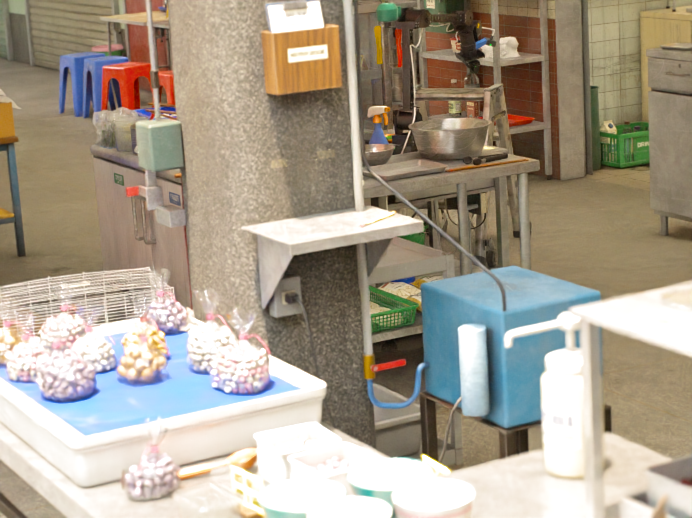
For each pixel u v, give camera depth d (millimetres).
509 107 9943
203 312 4199
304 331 4076
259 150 3937
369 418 4217
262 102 3920
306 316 3932
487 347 3924
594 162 9818
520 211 6099
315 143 4004
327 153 4024
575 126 9577
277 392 3551
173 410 3474
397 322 5932
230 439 3456
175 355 3870
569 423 2635
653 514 1946
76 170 10907
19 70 16938
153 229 6927
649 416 5548
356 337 4150
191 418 3392
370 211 4030
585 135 9702
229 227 3988
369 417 4216
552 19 9432
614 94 10122
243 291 4008
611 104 10124
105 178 7325
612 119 10146
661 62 7853
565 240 8121
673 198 7935
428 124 6349
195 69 4006
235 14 3859
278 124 3949
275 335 4040
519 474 2692
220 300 4094
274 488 2543
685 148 7802
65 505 3316
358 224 3893
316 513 2400
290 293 3979
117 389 3639
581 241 8080
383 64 7056
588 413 2431
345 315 4123
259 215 3967
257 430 3482
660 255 7711
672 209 7954
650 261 7611
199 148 4059
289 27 3897
